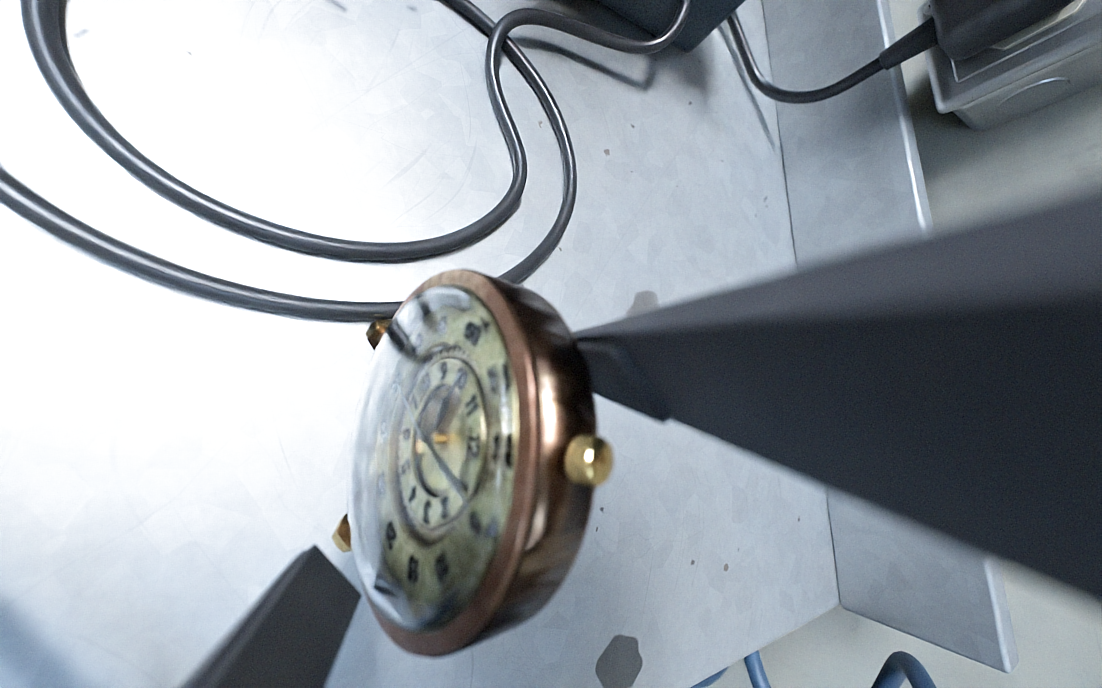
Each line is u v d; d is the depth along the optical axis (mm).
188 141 98
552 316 73
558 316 74
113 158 88
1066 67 160
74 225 81
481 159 139
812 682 251
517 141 142
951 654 198
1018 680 179
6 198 76
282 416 99
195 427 90
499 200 140
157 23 99
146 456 86
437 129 133
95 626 78
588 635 131
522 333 63
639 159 181
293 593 61
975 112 186
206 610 86
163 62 98
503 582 54
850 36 220
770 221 230
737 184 219
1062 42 152
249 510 93
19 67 85
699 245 193
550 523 57
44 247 83
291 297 100
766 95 233
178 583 85
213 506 90
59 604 76
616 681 133
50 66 84
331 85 118
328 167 114
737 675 294
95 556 80
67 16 91
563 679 124
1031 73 161
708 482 170
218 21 106
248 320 98
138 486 84
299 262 106
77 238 81
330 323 107
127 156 88
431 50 136
